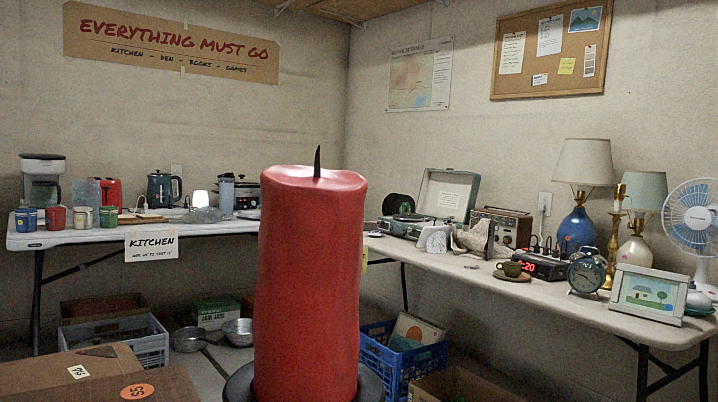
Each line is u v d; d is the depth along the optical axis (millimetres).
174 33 2888
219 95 3102
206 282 3212
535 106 2362
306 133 3523
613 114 2055
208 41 3013
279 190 119
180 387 386
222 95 3114
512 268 1638
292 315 122
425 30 2979
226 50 3088
